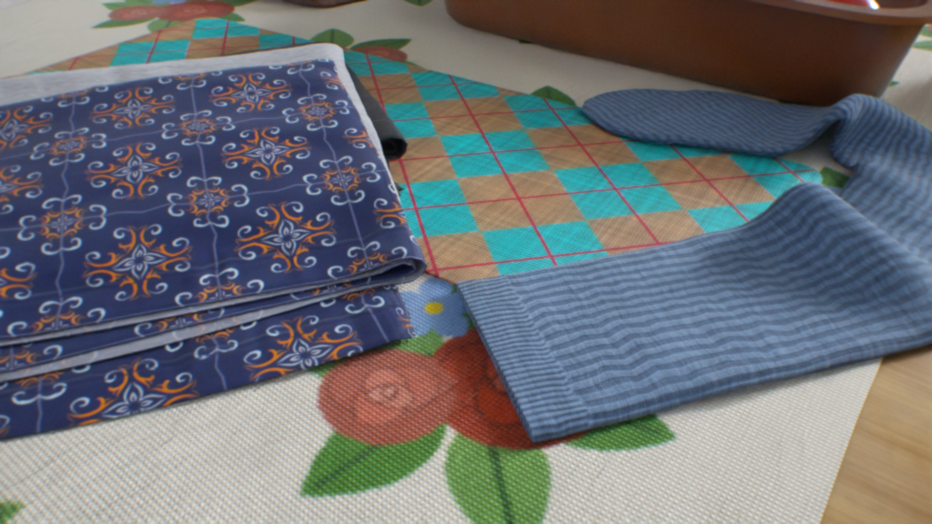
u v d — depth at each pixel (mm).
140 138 273
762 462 184
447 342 219
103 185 251
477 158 317
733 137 332
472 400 200
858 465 184
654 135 329
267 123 284
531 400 194
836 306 231
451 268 249
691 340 214
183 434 187
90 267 226
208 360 206
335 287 230
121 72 334
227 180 258
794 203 251
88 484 172
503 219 276
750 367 205
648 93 378
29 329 206
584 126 347
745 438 190
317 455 183
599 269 243
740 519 169
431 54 432
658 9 385
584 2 408
